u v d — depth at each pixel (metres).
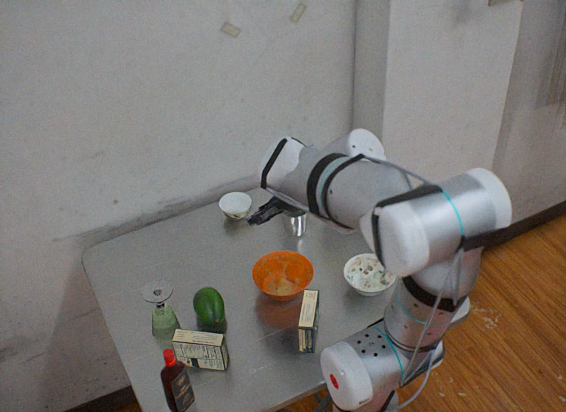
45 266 1.737
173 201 1.815
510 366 2.295
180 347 1.397
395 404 1.245
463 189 0.875
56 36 1.394
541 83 2.268
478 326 2.435
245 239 1.738
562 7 2.090
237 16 1.574
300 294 1.557
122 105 1.570
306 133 1.897
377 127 1.832
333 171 1.024
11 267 1.687
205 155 1.775
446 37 1.720
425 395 2.223
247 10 1.577
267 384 1.406
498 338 2.390
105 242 1.742
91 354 2.013
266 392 1.391
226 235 1.751
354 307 1.558
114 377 2.125
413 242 0.832
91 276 1.651
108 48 1.468
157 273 1.655
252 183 1.912
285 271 1.629
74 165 1.603
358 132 1.282
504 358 2.322
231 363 1.448
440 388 2.241
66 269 1.777
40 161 1.552
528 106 2.308
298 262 1.615
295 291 1.590
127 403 2.223
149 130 1.647
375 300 1.572
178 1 1.481
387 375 1.143
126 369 1.441
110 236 1.783
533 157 2.509
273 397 1.381
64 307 1.852
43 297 1.795
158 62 1.548
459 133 1.974
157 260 1.688
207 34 1.565
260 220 1.455
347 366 1.127
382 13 1.619
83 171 1.625
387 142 1.850
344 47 1.778
